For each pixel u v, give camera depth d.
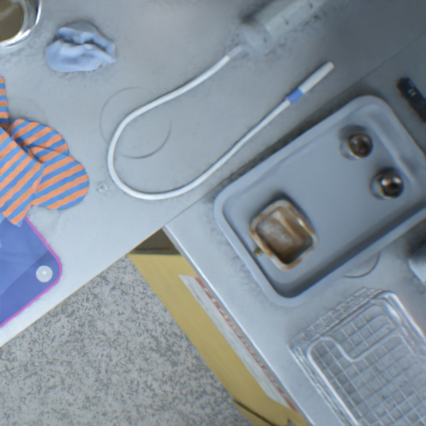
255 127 1.097
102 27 1.111
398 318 0.957
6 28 1.098
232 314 1.084
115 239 1.090
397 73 1.110
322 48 1.112
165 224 1.093
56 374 1.943
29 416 1.935
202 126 1.102
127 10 1.113
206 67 1.108
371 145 1.072
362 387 1.073
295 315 1.084
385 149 1.098
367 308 1.081
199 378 1.945
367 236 1.085
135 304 1.957
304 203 1.092
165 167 1.098
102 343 1.949
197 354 1.950
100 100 1.104
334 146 1.098
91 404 1.938
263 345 1.081
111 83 1.106
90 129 1.101
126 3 1.114
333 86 1.108
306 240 1.071
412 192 1.094
